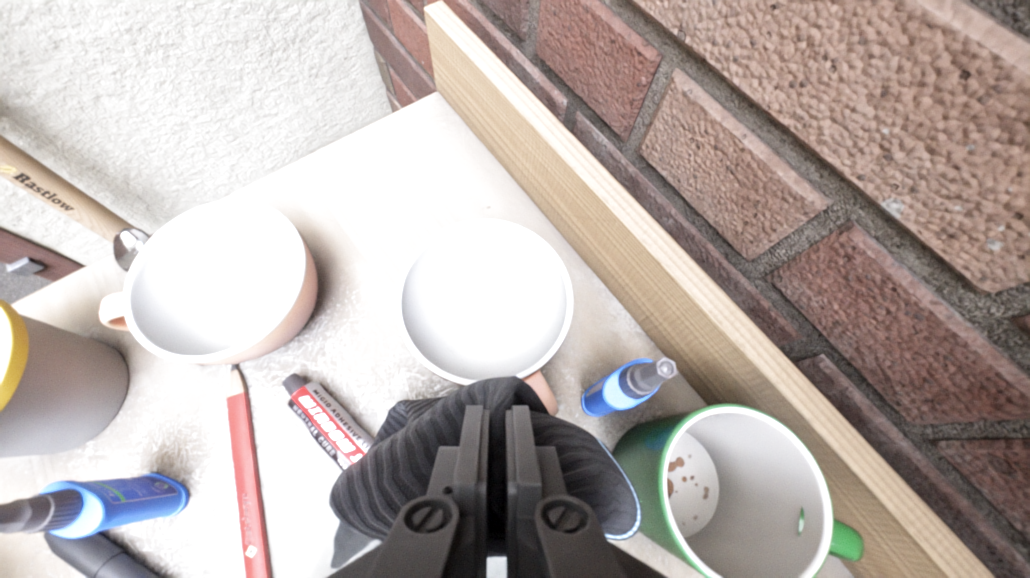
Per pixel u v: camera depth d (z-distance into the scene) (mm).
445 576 67
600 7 223
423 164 357
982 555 208
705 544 230
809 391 211
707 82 197
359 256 322
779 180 189
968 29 115
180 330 262
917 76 129
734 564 196
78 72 449
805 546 179
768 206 202
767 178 194
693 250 269
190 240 271
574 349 299
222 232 281
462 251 282
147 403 278
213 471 263
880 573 224
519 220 338
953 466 199
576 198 279
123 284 309
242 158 648
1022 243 130
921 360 180
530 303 293
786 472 201
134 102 502
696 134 215
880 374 201
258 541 243
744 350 219
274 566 245
